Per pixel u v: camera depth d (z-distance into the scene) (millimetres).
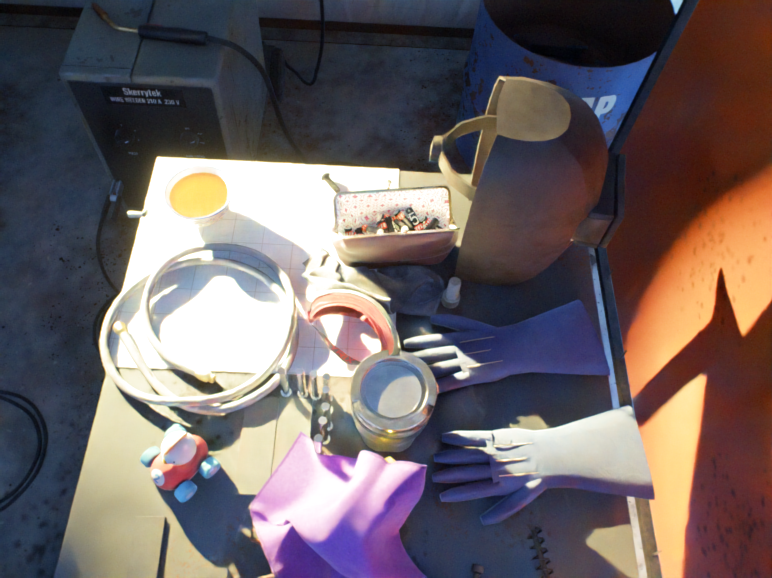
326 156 2411
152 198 1219
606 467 978
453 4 2623
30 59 2600
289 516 878
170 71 1614
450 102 2575
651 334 1623
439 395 1050
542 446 985
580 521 961
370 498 832
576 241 1046
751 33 1243
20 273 2113
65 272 2122
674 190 1527
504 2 2238
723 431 1283
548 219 950
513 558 931
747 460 1192
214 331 1088
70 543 917
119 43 1657
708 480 1324
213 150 1815
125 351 1064
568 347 1074
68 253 2158
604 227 1002
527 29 2393
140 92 1637
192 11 1729
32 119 2443
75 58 1623
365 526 823
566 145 903
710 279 1352
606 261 1973
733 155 1297
